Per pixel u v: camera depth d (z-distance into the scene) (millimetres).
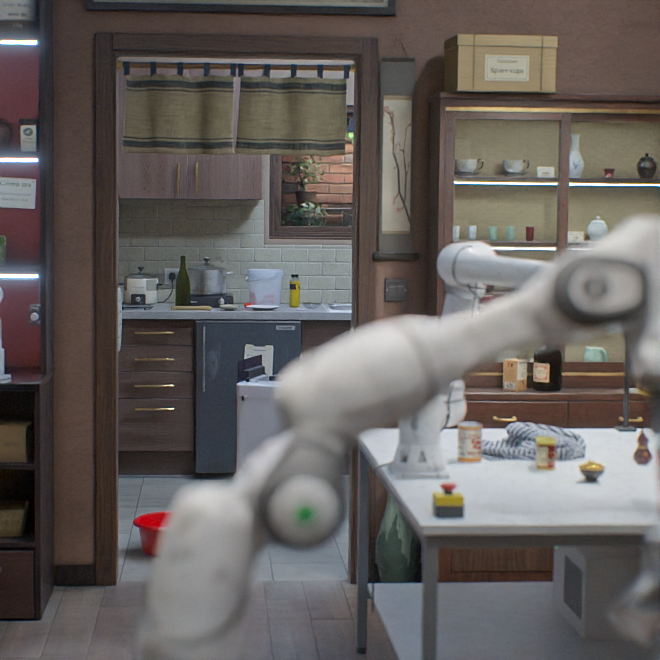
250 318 8552
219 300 8756
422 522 3910
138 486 8423
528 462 4791
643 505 4153
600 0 6261
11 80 6117
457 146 6252
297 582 6408
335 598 6164
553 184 6291
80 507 6292
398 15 6213
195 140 6262
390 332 1796
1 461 5797
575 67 6277
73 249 6205
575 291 1790
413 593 5322
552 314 1822
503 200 6283
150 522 7015
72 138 6168
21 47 6109
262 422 7662
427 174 6273
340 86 6279
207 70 6211
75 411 6259
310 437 1778
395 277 6299
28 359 6211
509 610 5120
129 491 8282
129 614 5901
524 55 5909
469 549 5971
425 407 1813
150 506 7900
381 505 6373
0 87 6116
